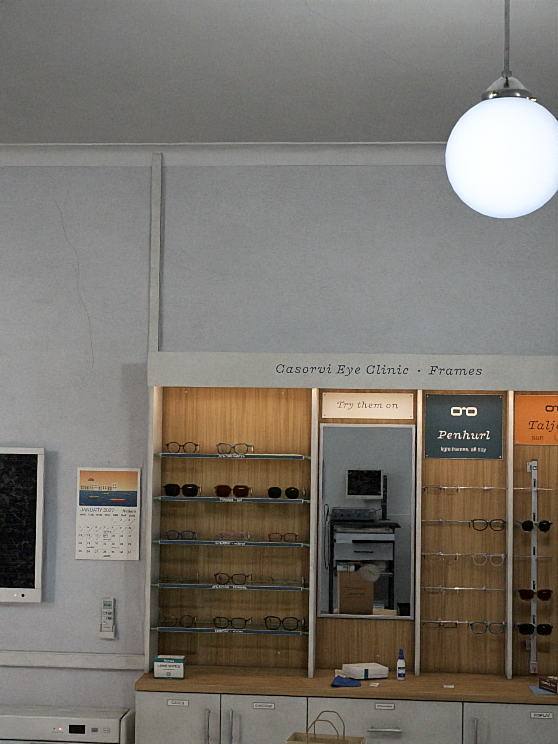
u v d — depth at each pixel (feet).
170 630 17.096
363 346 17.848
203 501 17.809
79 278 18.245
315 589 17.406
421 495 17.552
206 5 11.976
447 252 17.807
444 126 16.713
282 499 17.047
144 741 16.413
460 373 16.742
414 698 16.110
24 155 18.335
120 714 17.465
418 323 17.796
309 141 17.726
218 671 17.247
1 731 17.293
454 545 17.482
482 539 17.453
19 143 18.126
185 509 17.826
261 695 16.312
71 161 18.302
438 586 17.462
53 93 15.307
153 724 16.413
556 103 15.434
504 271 17.726
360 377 16.855
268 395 17.800
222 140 17.743
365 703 16.192
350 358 16.878
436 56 13.531
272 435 17.769
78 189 18.307
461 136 9.389
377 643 17.510
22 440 18.207
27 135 17.607
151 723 16.416
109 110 16.111
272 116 16.302
